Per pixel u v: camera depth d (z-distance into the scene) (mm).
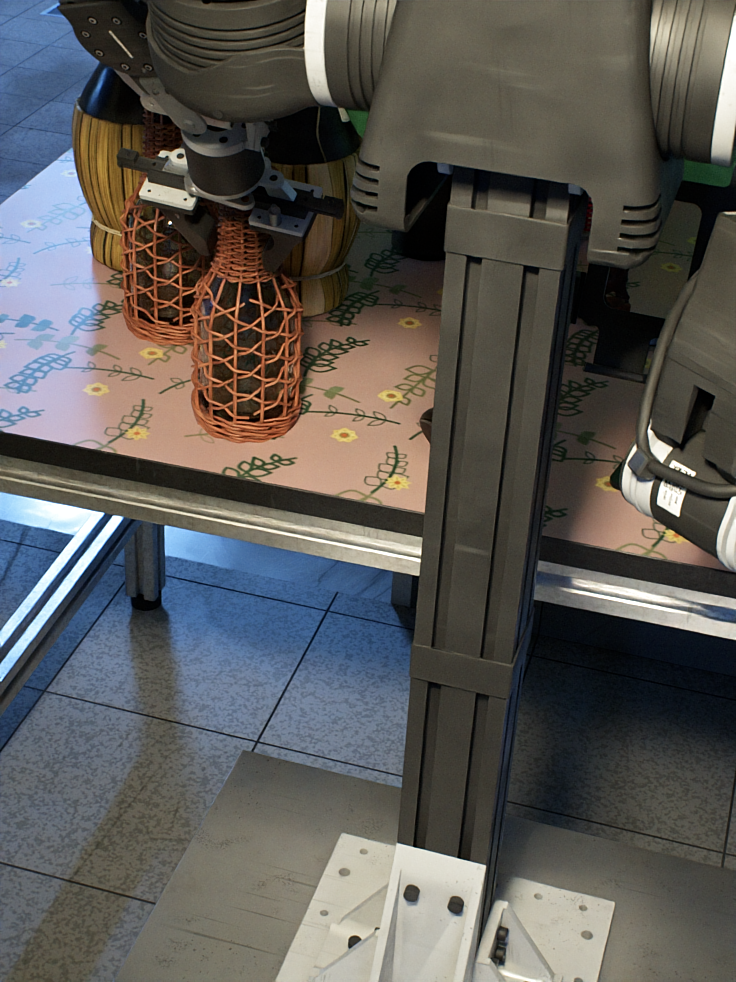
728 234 788
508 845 1303
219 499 1323
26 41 4478
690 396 811
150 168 1211
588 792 2050
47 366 1432
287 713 2149
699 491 816
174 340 1473
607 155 755
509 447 896
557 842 1309
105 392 1398
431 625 963
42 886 1870
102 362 1443
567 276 855
